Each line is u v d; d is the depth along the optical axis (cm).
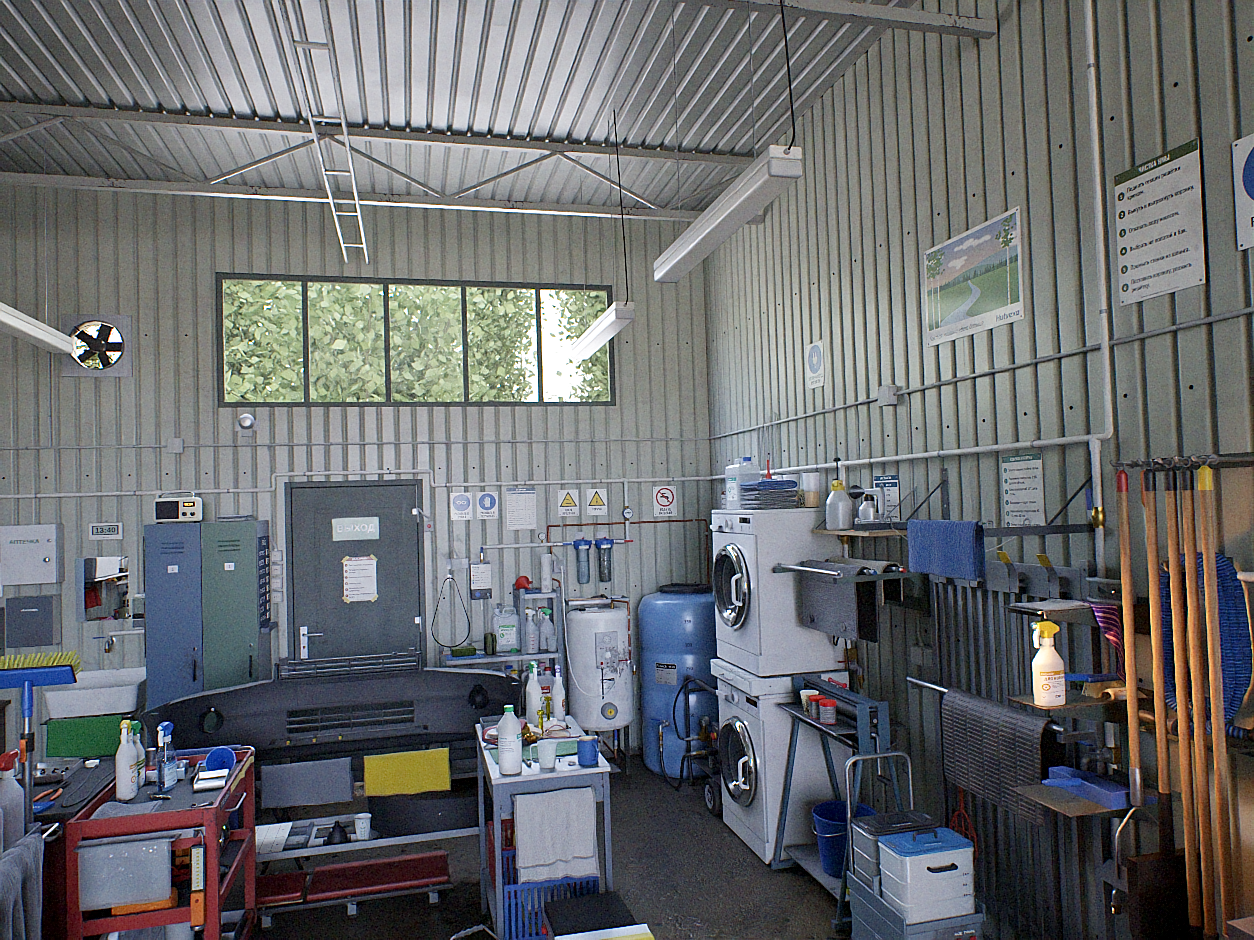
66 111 440.3
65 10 358.6
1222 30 234.2
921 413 375.9
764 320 537.3
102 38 380.3
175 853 336.2
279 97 439.5
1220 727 213.0
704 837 461.3
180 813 282.4
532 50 405.7
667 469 632.1
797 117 482.2
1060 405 296.9
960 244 345.9
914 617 384.6
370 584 576.3
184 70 410.4
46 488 530.5
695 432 638.8
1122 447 270.3
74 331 536.7
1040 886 300.8
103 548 537.0
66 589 531.1
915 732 386.0
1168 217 251.6
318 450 571.0
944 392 359.2
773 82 442.2
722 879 409.6
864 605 380.1
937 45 358.4
